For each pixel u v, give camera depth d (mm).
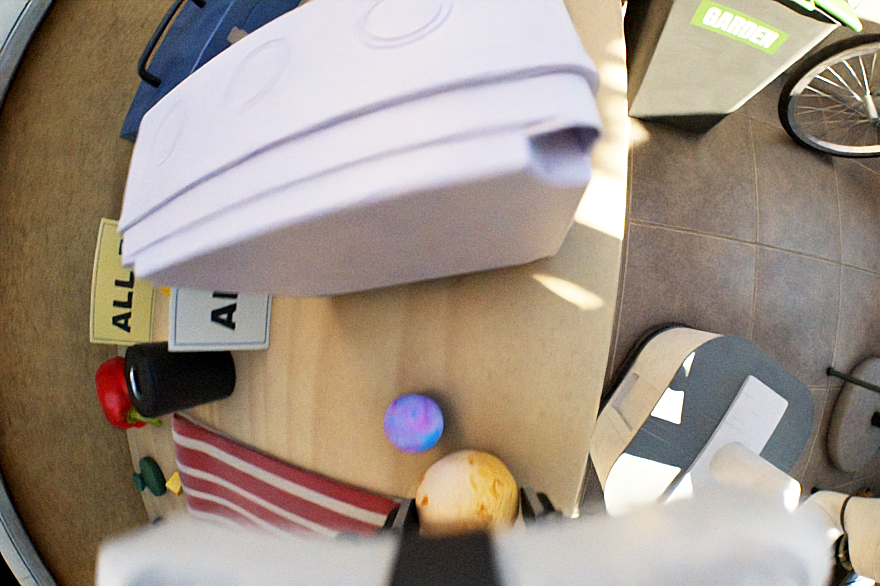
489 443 193
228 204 63
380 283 183
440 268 162
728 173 844
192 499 194
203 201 65
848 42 332
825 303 763
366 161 61
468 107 58
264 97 64
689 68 589
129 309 213
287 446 209
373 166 61
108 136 215
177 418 223
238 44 70
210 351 201
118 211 260
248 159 64
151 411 134
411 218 76
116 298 197
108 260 186
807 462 717
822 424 722
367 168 61
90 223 214
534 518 132
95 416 206
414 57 59
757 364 526
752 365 528
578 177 69
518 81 57
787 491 307
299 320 215
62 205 164
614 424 670
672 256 851
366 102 58
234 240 65
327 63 62
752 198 828
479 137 58
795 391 505
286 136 60
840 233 769
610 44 204
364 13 63
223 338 181
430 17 60
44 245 141
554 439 188
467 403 196
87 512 129
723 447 506
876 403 606
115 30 157
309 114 60
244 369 219
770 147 828
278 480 203
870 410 610
